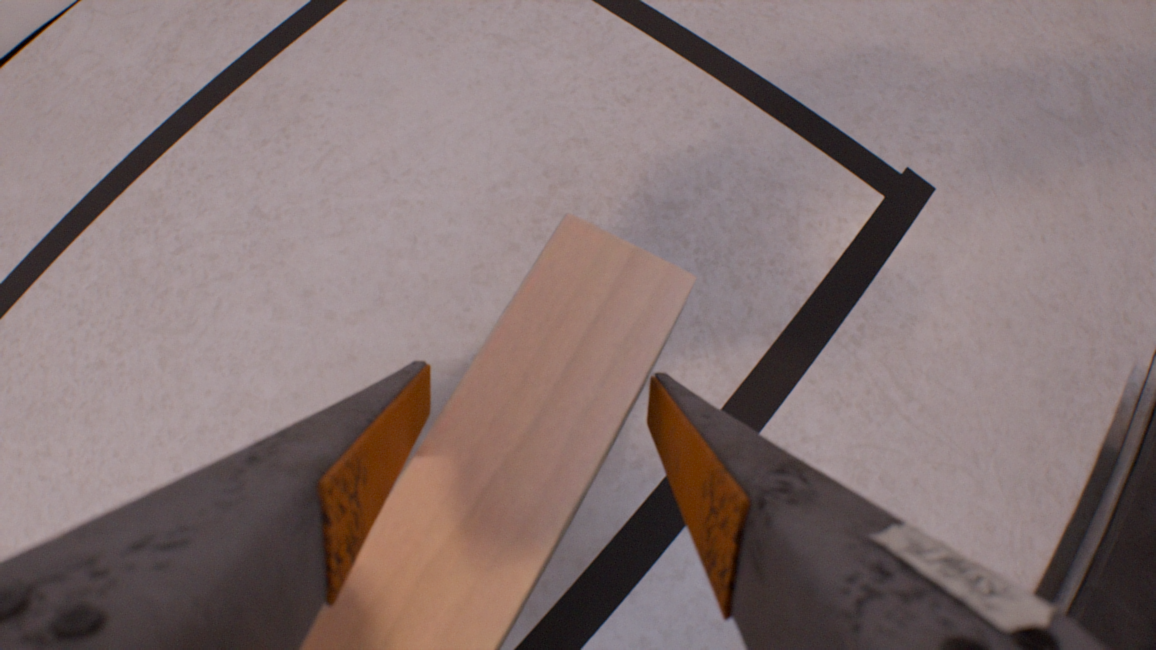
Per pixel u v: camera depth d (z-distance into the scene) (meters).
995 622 0.051
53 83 0.336
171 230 0.299
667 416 0.139
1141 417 0.261
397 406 0.124
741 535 0.086
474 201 0.305
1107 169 0.322
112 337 0.278
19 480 0.252
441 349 0.279
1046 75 0.346
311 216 0.302
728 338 0.283
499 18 0.348
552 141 0.318
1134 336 0.285
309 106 0.326
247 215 0.302
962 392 0.274
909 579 0.061
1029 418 0.270
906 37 0.351
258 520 0.067
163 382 0.271
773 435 0.267
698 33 0.346
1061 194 0.314
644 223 0.302
